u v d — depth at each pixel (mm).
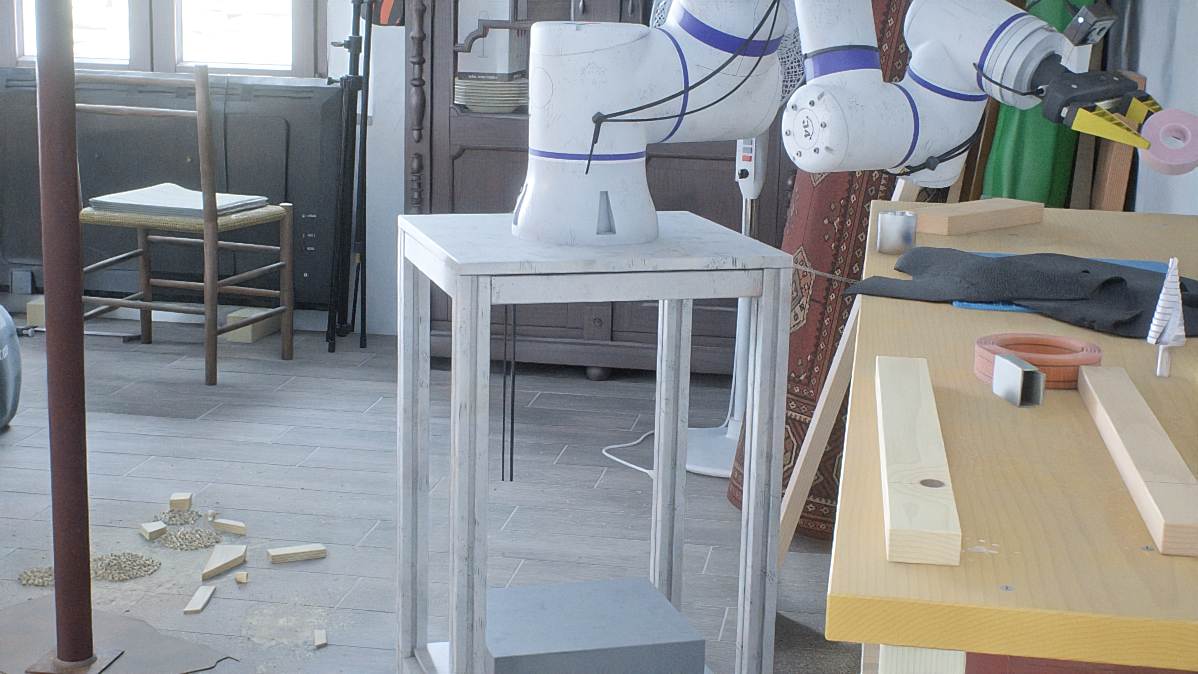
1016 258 2050
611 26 2347
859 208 3575
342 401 4801
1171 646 938
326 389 4927
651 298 2295
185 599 3310
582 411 4761
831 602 963
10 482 4001
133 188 5593
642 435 4536
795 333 3676
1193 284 1912
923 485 1096
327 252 5534
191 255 5578
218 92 5551
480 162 5047
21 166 5647
